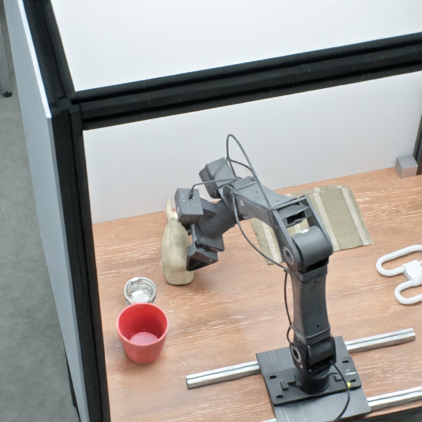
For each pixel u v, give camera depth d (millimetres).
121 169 2689
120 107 1623
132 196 2771
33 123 2019
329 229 2809
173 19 2386
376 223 2828
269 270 2739
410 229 2819
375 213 2847
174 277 2688
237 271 2735
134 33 2388
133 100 1625
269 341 2622
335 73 1680
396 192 2887
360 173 2922
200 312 2665
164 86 1650
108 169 2678
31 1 1741
